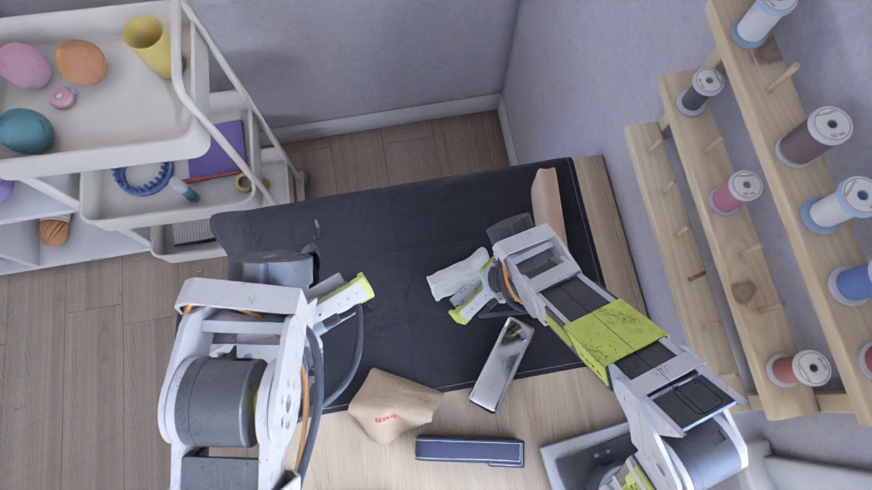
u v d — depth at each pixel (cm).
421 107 175.7
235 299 34.2
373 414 78.1
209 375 31.7
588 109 100.7
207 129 97.6
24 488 151.3
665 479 44.7
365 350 87.2
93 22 101.8
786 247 53.2
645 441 45.2
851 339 39.9
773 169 43.9
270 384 31.4
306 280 38.7
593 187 95.1
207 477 31.9
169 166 129.3
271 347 38.1
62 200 124.8
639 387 43.3
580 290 58.1
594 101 97.1
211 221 98.5
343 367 86.5
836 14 43.0
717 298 67.3
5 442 154.7
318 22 131.2
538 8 121.3
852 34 41.8
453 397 85.2
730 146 59.4
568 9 102.4
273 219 92.9
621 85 84.7
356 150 179.9
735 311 52.7
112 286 167.3
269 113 164.8
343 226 93.1
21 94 102.5
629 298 89.5
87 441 154.7
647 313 89.6
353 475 82.1
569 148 116.0
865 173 42.8
